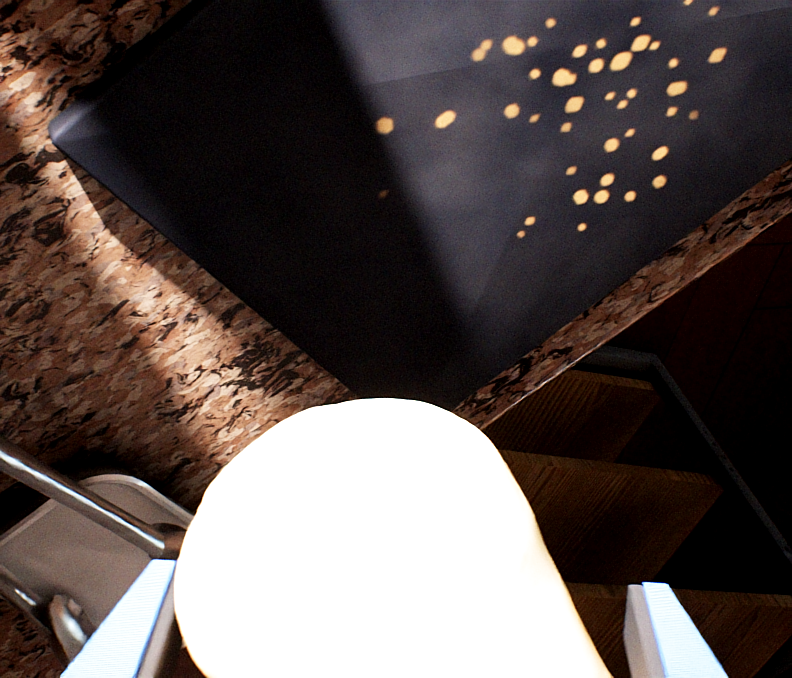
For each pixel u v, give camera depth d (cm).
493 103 54.1
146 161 50.6
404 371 62.3
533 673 17.6
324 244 55.9
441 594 16.6
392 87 52.0
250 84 49.9
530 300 62.0
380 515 16.4
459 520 16.7
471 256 59.0
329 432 17.4
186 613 17.5
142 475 62.6
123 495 61.8
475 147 55.2
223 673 17.2
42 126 49.4
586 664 18.5
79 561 63.8
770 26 56.1
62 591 64.2
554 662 17.8
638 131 57.5
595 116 56.2
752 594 183.6
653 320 214.0
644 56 55.0
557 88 54.6
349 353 60.4
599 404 212.4
